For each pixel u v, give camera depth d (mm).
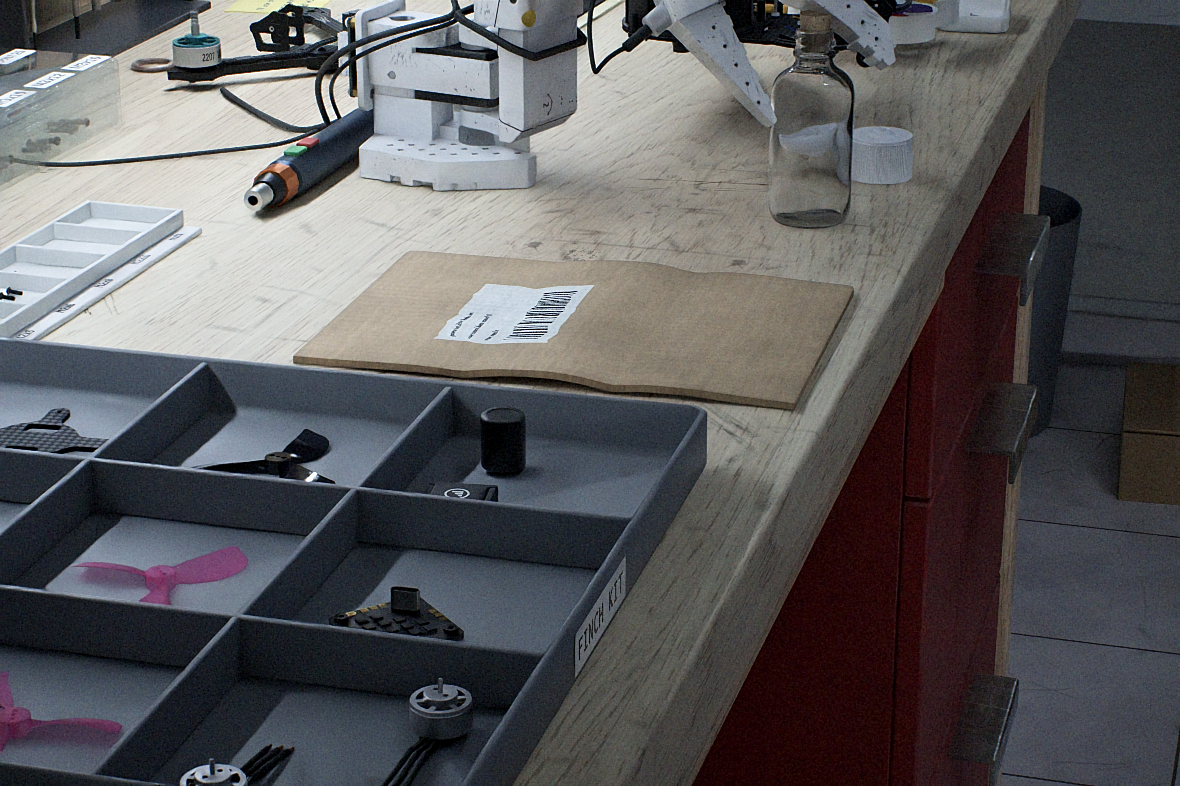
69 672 778
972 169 1338
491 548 854
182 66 1453
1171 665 2664
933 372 1517
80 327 1082
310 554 822
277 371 970
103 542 868
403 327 1071
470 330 1067
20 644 793
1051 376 3244
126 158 1318
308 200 1258
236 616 769
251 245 1190
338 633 761
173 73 1457
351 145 1310
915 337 1395
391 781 716
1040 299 3164
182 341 1066
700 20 1174
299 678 770
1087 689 2613
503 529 851
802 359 1036
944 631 1679
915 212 1240
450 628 797
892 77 1494
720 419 983
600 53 1551
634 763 733
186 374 981
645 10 1347
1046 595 2822
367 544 866
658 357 1035
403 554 859
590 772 726
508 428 914
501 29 1248
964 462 1693
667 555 865
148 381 987
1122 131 3403
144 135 1372
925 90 1465
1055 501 3067
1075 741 2510
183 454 942
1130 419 3061
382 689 764
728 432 970
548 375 1013
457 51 1280
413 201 1257
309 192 1271
